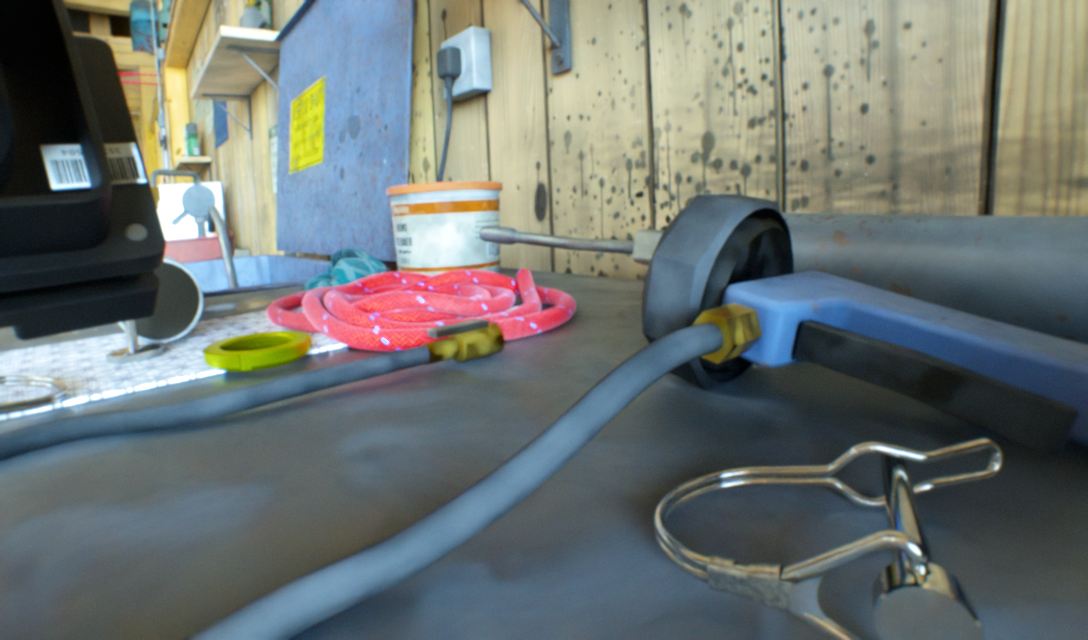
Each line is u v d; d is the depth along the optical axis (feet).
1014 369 0.447
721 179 1.570
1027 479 0.404
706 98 1.569
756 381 0.699
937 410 0.554
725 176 1.558
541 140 2.186
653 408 0.629
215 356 0.816
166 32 10.663
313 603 0.286
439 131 2.803
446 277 1.444
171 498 0.445
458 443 0.558
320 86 3.403
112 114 0.409
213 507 0.431
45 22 0.381
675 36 1.619
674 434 0.552
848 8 1.221
